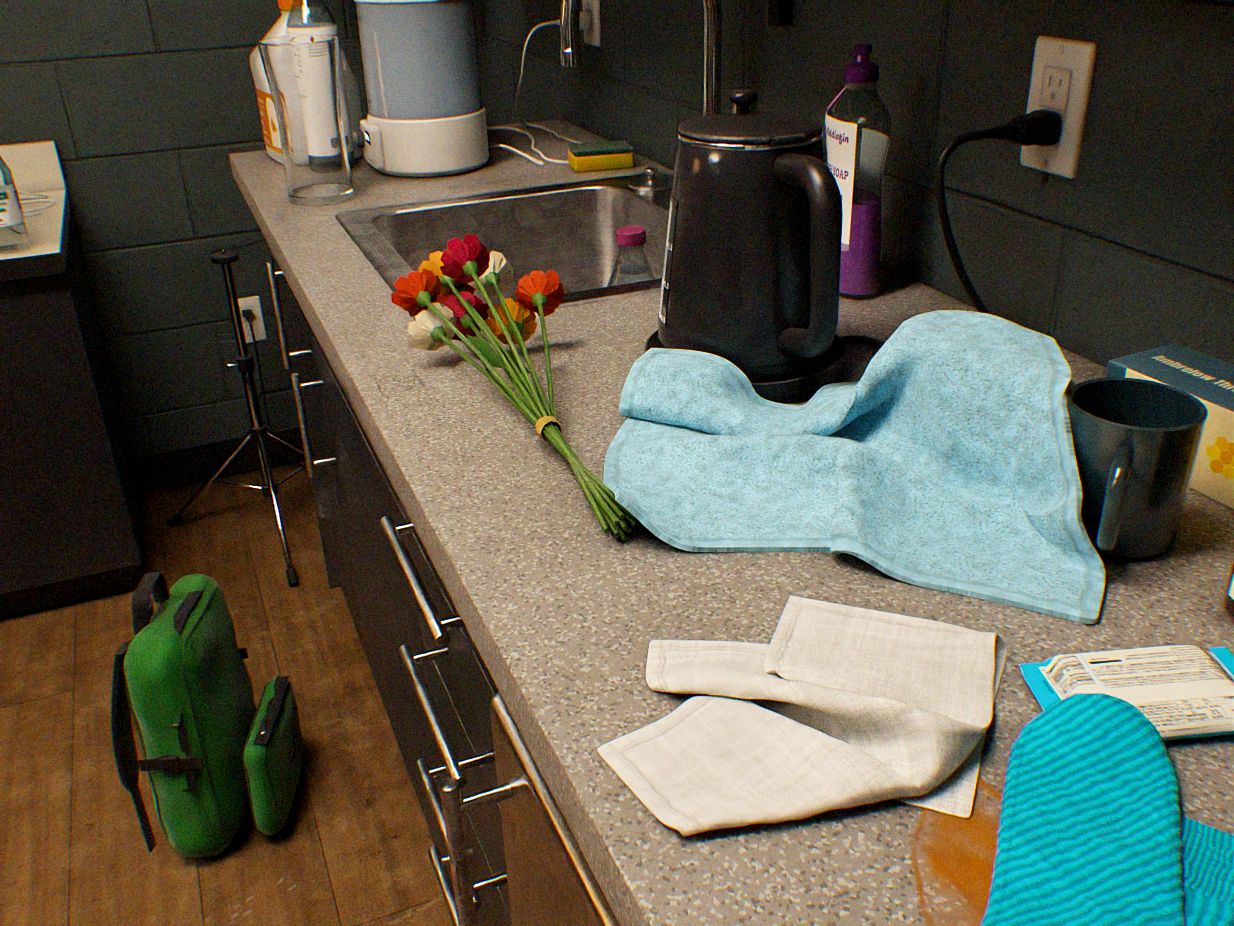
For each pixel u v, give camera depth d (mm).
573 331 1116
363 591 1720
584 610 683
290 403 2823
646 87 1775
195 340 2666
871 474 755
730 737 565
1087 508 708
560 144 1943
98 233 2486
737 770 548
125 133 2425
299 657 2150
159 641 1548
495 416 940
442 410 954
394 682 1574
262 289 2678
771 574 713
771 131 876
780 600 687
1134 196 932
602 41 1900
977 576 696
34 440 2108
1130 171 930
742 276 907
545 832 635
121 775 1613
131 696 1549
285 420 2836
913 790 526
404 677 1451
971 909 477
